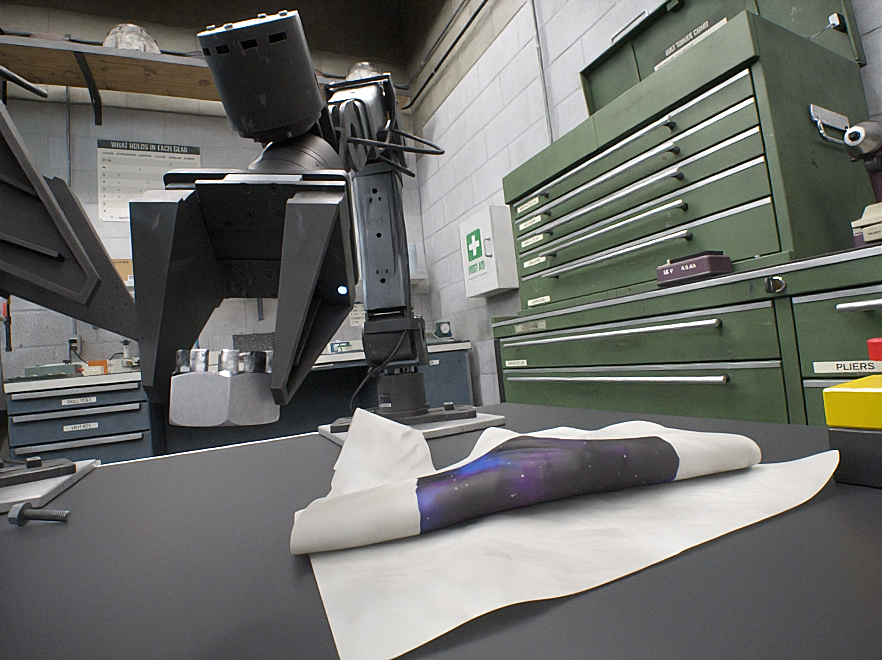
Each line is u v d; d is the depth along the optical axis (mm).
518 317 1407
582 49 1914
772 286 717
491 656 141
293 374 220
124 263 2442
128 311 241
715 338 837
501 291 2524
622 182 1128
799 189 824
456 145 2945
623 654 135
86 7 2657
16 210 161
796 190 819
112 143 2661
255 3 3108
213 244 258
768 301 747
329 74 3265
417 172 3521
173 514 328
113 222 2634
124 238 2655
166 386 213
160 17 2839
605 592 171
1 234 153
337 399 3059
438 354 2760
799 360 715
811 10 1111
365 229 606
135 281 211
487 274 2455
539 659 137
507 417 645
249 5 3089
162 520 315
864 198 947
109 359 2519
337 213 223
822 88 913
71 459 1945
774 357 745
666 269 925
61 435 1938
